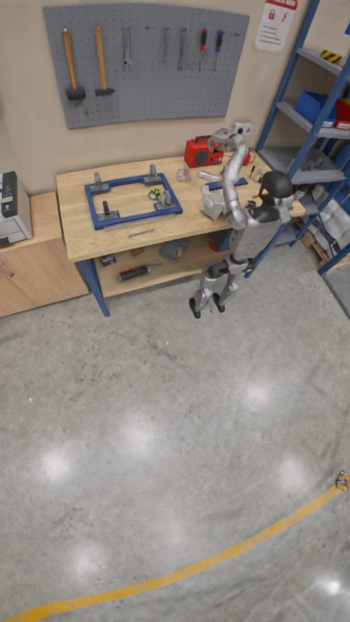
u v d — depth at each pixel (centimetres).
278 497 142.4
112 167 138.7
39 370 165.8
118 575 112.8
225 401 169.5
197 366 179.3
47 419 151.9
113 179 130.3
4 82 80.8
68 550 116.7
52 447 144.4
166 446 152.6
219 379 176.4
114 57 88.2
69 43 74.5
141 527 128.7
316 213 198.4
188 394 169.4
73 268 155.3
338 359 192.6
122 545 122.4
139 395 165.8
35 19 64.1
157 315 194.9
